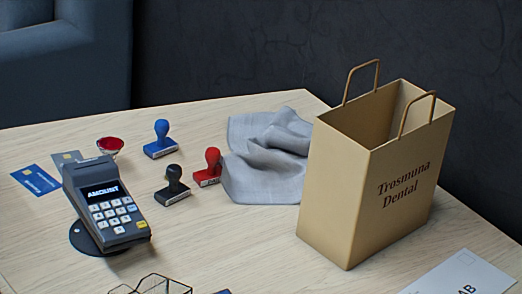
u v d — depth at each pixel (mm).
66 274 1569
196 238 1679
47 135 1880
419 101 1704
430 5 1819
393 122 1764
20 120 2544
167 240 1666
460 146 1856
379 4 1924
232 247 1670
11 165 1789
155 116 1977
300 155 1905
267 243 1689
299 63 2172
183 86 2582
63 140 1872
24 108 2533
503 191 1802
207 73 2475
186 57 2532
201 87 2514
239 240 1687
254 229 1716
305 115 2043
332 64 2084
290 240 1702
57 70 2538
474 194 1861
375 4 1933
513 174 1772
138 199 1749
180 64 2564
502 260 1722
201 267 1619
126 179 1794
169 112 1995
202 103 2037
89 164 1634
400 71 1928
